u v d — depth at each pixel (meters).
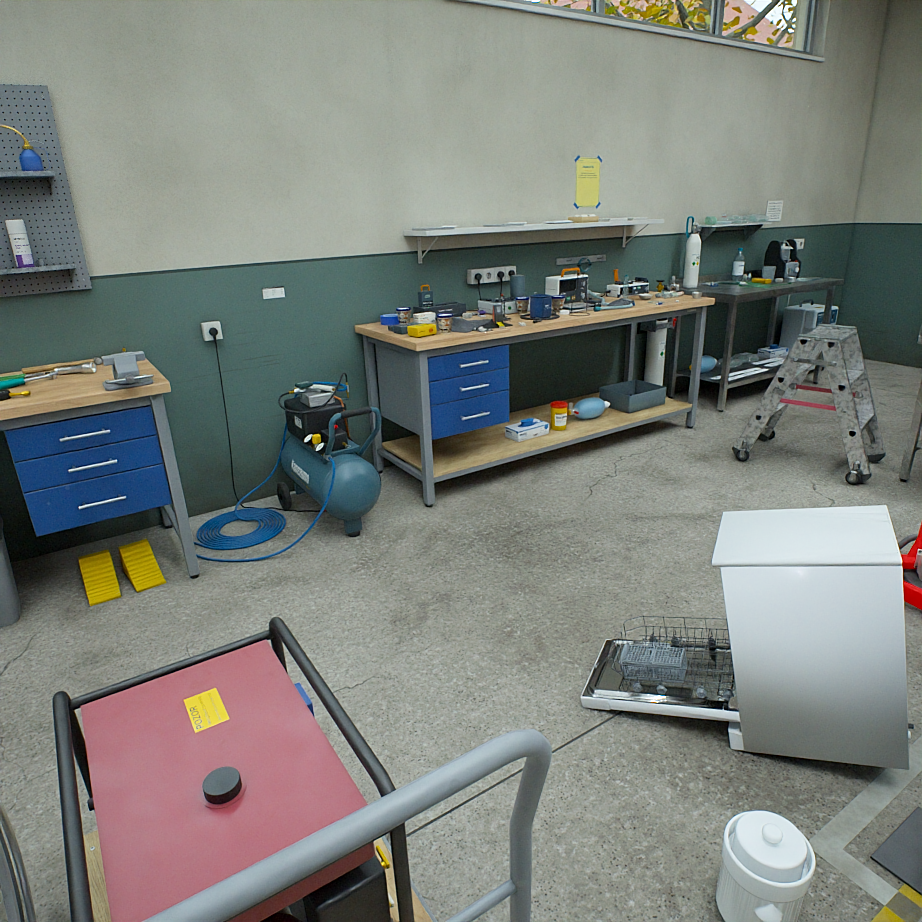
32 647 2.377
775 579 1.592
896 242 5.715
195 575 2.803
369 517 3.316
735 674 1.731
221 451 3.380
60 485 2.419
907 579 2.539
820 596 1.557
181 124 2.842
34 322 2.763
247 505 3.506
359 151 3.307
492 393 3.413
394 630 2.411
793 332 5.608
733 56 4.527
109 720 1.160
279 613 2.539
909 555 2.594
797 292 4.850
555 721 1.953
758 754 1.802
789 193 5.324
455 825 1.630
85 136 2.665
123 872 0.882
